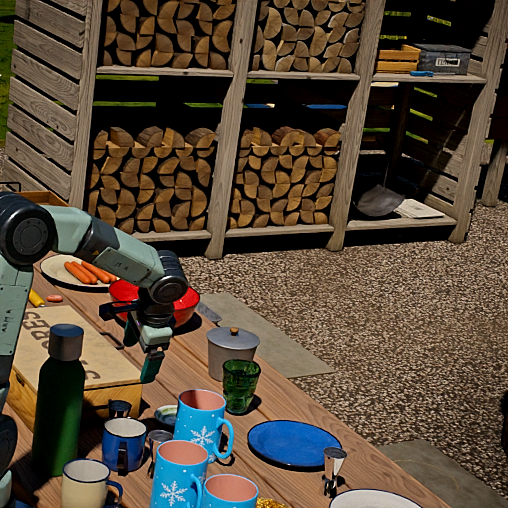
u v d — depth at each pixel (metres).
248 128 5.992
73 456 2.326
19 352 2.586
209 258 5.914
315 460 2.521
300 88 6.735
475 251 6.681
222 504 2.086
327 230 6.250
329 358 4.977
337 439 2.587
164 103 6.233
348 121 6.124
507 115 7.389
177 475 2.188
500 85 7.211
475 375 5.029
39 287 3.219
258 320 5.243
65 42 5.560
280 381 2.872
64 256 3.415
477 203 7.662
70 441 2.304
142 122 5.701
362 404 4.604
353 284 5.880
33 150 5.670
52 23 5.390
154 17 5.371
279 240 6.369
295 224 6.199
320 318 5.389
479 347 5.333
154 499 2.227
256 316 5.284
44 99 5.514
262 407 2.726
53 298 3.127
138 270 2.091
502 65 7.225
